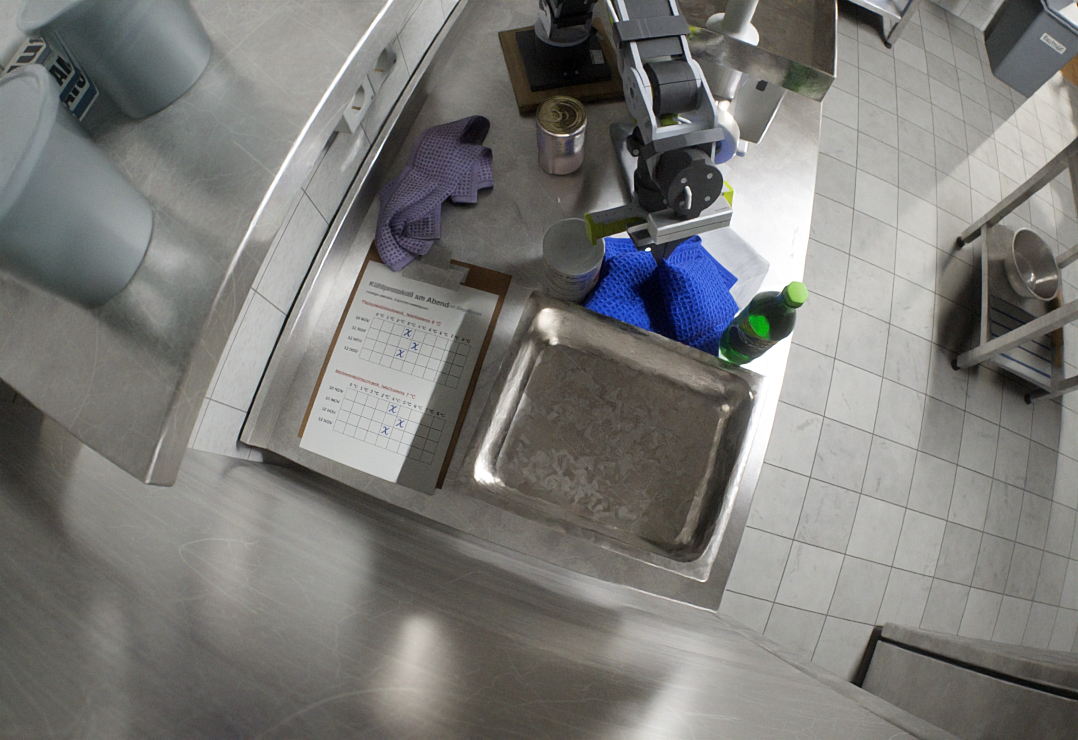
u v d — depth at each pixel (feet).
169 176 0.865
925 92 6.471
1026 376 4.709
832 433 5.344
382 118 2.774
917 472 5.177
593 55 2.941
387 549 1.686
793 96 2.966
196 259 0.816
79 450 1.030
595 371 2.588
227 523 1.133
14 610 0.351
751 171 2.833
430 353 2.630
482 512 2.452
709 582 2.329
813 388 5.472
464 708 0.671
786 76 1.755
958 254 5.798
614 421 2.528
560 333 2.536
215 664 0.501
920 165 6.136
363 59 0.949
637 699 0.938
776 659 1.769
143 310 0.799
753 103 2.528
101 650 0.394
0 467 0.641
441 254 2.694
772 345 2.173
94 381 0.772
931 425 5.295
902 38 6.765
